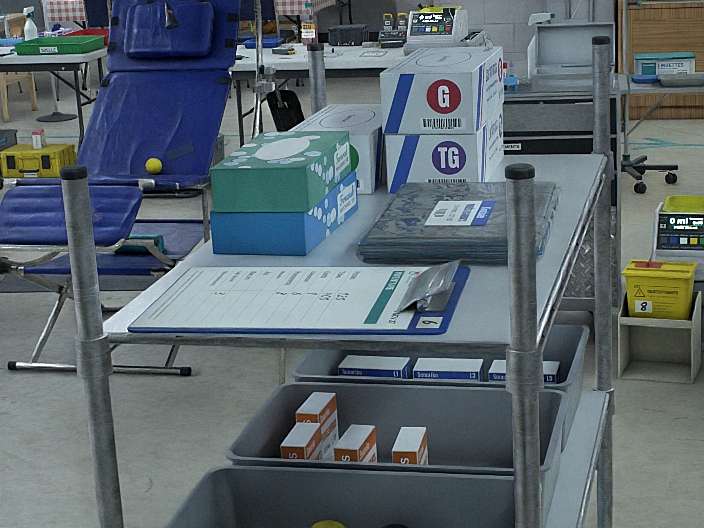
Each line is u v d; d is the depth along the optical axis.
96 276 1.444
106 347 1.460
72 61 8.576
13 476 4.526
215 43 6.021
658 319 4.952
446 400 2.012
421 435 1.847
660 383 4.995
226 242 1.732
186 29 5.996
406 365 2.252
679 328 5.125
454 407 2.011
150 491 4.363
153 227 5.907
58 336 5.860
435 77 1.932
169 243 5.718
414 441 1.830
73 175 1.406
